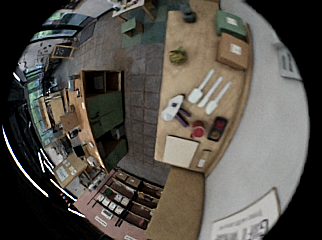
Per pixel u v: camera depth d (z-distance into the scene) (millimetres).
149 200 2310
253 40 141
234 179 319
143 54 1254
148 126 1856
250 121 313
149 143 2050
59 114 2072
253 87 280
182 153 719
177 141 686
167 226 364
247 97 342
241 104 395
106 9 663
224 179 414
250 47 191
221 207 293
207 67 415
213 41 318
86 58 1627
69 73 2149
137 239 1177
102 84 1213
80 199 1811
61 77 2523
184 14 236
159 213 455
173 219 412
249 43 182
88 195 2081
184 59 406
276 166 94
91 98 1037
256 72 229
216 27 243
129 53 1308
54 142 3817
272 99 150
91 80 1265
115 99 1503
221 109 489
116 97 1512
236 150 397
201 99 514
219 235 140
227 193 317
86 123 1091
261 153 194
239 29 140
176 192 613
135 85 1564
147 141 2045
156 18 833
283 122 94
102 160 1443
